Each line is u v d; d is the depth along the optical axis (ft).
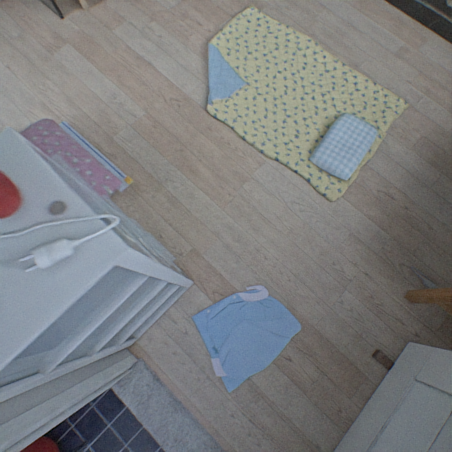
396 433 3.022
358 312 4.090
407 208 4.514
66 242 1.451
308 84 5.056
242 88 4.987
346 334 4.010
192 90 5.044
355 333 4.015
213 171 4.639
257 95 4.983
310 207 4.498
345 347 3.965
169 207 4.469
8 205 1.405
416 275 4.239
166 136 4.797
